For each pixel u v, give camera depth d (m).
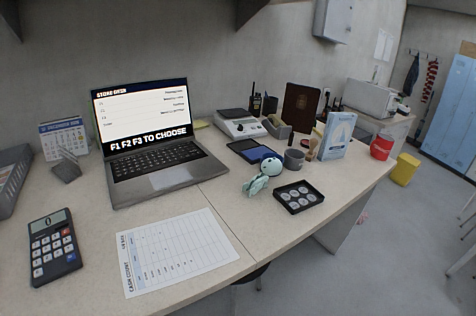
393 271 1.043
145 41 0.626
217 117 0.821
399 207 1.601
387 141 0.693
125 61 0.623
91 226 0.357
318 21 0.963
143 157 0.577
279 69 1.046
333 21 0.959
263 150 0.678
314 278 1.031
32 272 0.227
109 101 0.503
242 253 0.359
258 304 0.894
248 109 0.976
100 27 0.508
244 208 0.461
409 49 2.742
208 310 0.845
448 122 2.272
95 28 0.500
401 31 2.723
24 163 0.488
